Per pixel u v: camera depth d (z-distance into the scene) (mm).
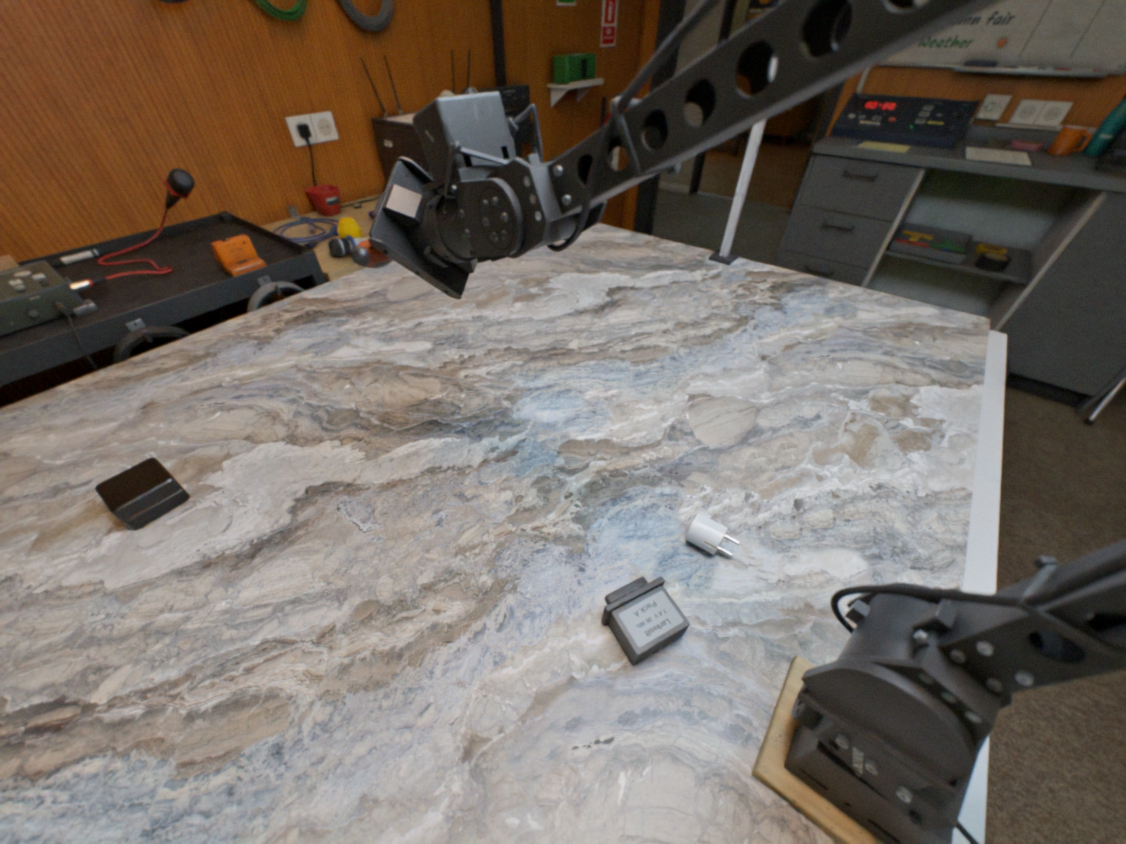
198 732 398
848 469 625
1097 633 188
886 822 316
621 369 806
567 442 668
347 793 366
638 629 428
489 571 512
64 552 534
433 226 402
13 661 443
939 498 586
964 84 1999
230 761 382
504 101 2065
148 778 374
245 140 1433
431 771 376
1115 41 1698
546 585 499
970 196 2154
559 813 356
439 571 513
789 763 358
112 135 1206
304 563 521
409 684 426
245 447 664
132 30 1155
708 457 643
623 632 427
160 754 386
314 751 387
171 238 1306
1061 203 1987
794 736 378
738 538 543
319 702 415
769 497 589
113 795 366
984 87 1968
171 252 1227
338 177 1701
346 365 820
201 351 857
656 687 423
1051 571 211
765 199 4379
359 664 439
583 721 403
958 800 271
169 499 570
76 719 406
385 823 352
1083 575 176
